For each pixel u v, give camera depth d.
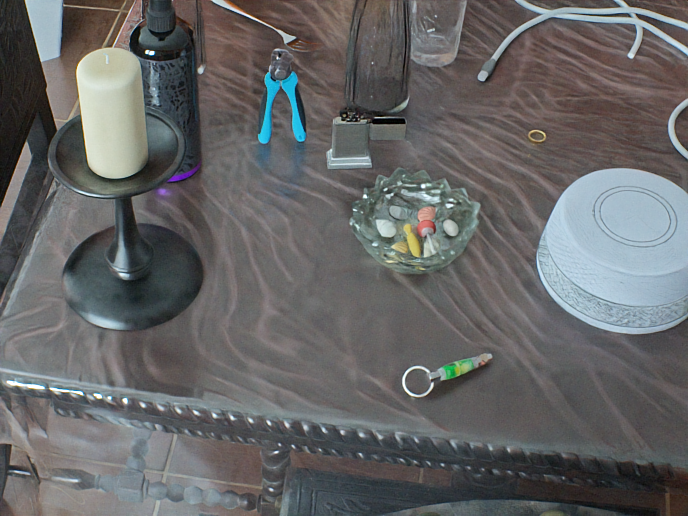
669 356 1.256
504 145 1.478
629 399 1.212
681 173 1.464
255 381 1.200
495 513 0.705
